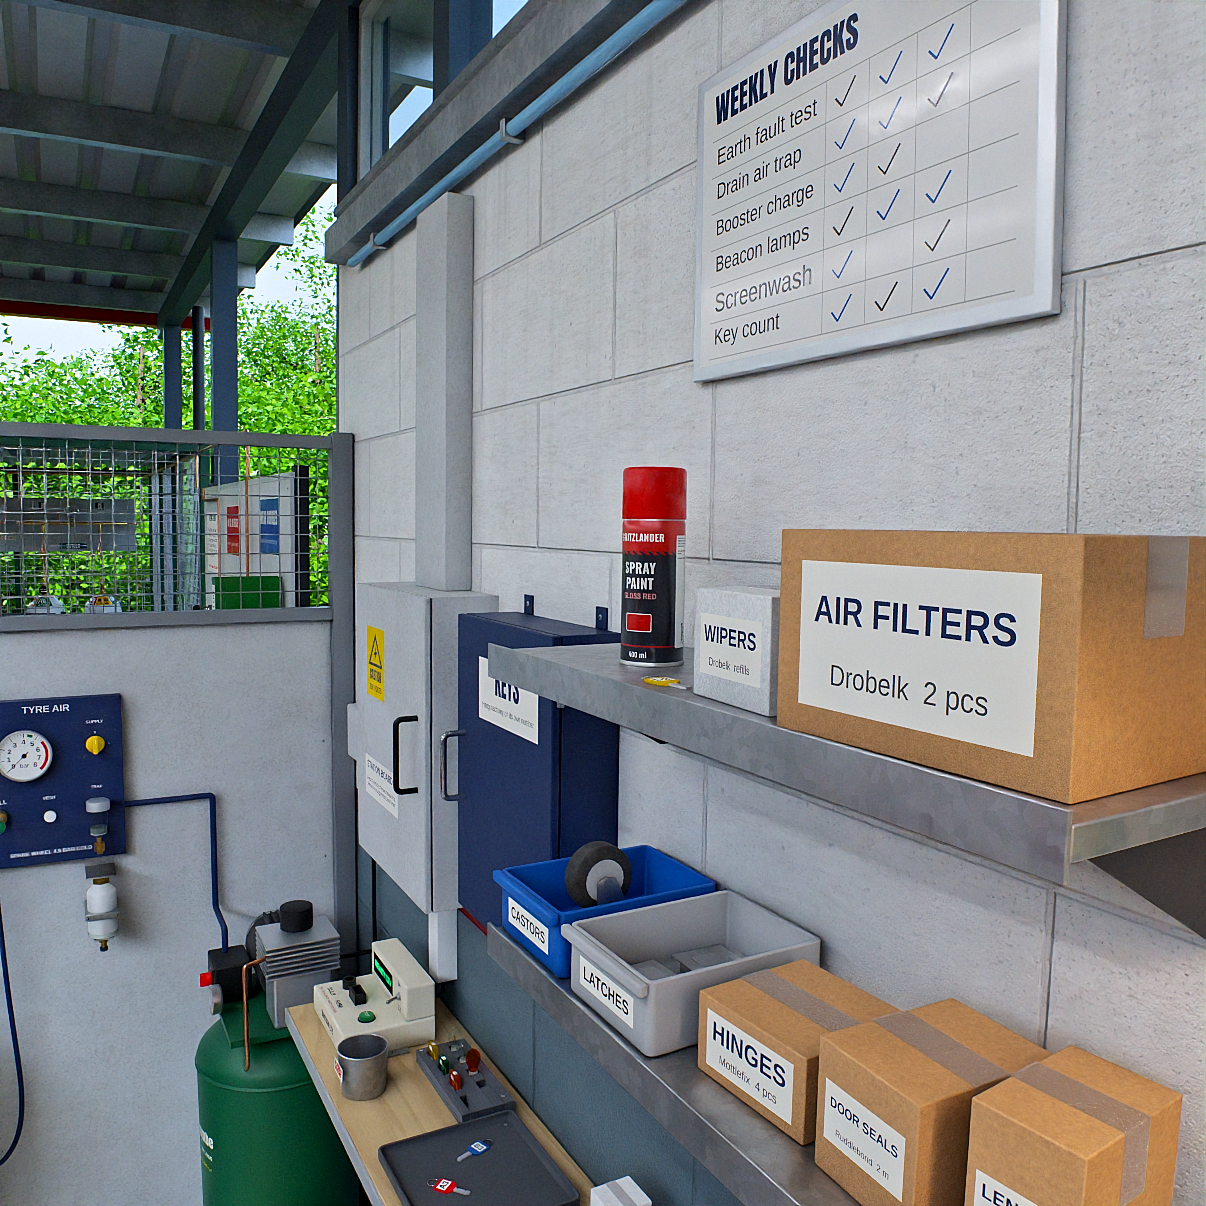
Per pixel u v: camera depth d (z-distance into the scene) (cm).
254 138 360.8
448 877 162.4
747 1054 77.8
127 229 551.8
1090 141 68.6
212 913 231.7
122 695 218.9
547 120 143.4
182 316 630.8
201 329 665.9
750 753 68.7
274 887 238.4
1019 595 52.8
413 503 200.3
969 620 55.6
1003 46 73.2
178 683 224.5
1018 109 72.3
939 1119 61.9
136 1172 226.9
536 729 128.4
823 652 65.8
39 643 210.1
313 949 203.2
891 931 87.7
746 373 103.2
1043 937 73.8
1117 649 51.7
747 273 101.5
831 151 90.0
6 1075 212.2
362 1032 170.9
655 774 122.0
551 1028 150.0
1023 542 52.5
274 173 366.7
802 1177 69.1
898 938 86.9
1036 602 51.9
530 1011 156.6
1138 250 65.8
